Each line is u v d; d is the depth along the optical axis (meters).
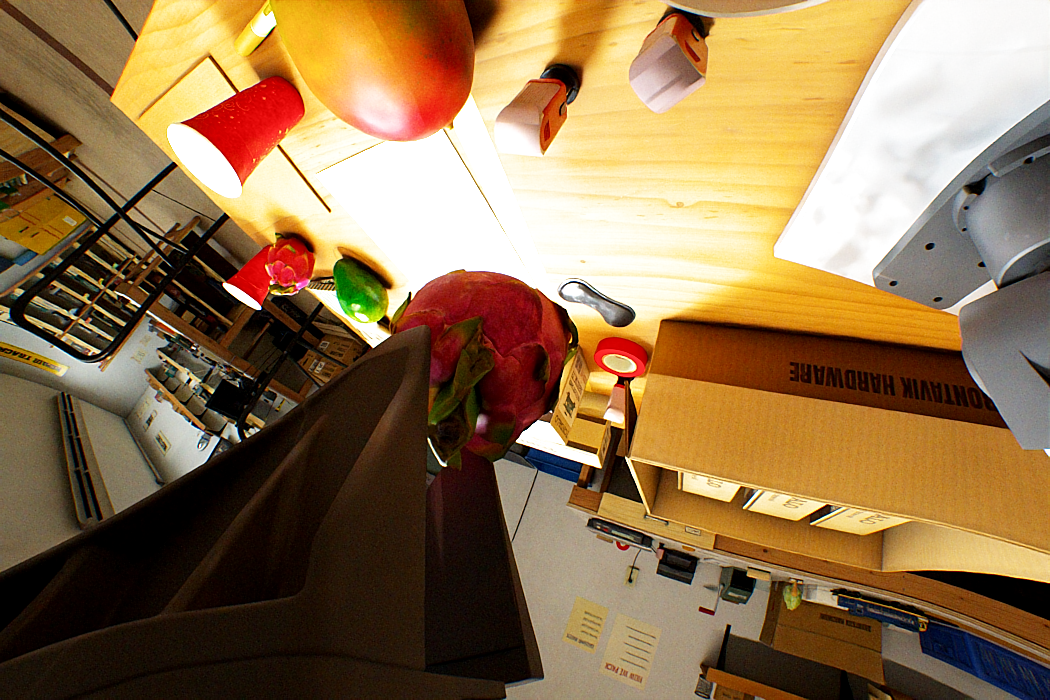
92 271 4.854
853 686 1.333
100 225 1.117
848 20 0.125
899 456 0.221
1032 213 0.112
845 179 0.180
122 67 1.358
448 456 0.090
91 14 1.148
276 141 0.292
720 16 0.077
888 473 0.221
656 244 0.306
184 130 0.243
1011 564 0.223
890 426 0.231
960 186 0.141
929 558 0.304
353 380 0.084
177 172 2.135
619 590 2.015
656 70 0.130
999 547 0.233
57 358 4.576
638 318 0.405
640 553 2.097
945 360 0.248
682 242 0.292
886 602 1.051
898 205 0.174
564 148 0.260
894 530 0.388
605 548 2.180
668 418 0.314
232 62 0.277
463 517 0.115
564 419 0.494
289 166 0.387
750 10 0.071
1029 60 0.109
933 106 0.128
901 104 0.134
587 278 0.381
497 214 0.348
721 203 0.247
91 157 2.450
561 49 0.198
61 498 2.348
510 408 0.098
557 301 0.438
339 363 1.757
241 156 0.257
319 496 0.058
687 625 1.787
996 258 0.123
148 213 3.141
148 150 2.000
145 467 4.111
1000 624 0.884
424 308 0.116
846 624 1.320
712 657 1.648
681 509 0.555
